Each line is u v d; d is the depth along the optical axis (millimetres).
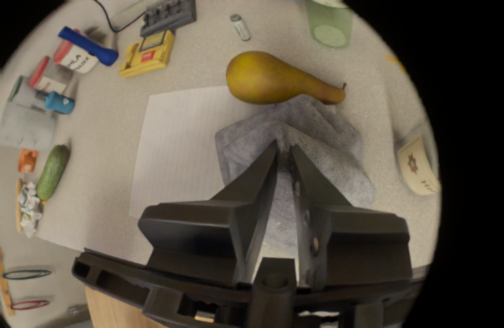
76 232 356
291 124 183
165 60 284
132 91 319
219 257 65
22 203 427
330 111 176
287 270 50
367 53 165
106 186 323
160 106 289
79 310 1354
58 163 355
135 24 353
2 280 781
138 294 75
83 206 349
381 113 165
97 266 83
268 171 89
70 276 1352
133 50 309
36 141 391
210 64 261
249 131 151
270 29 226
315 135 172
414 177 121
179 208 59
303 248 83
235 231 58
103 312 399
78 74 428
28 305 935
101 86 364
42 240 1171
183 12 260
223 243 58
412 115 142
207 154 252
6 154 905
